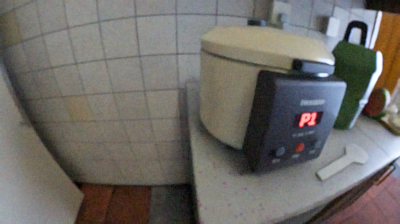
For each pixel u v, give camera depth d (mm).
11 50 395
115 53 530
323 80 174
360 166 242
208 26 535
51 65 489
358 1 506
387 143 289
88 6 417
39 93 535
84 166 831
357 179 216
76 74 537
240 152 304
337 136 336
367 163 244
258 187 233
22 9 334
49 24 406
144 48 542
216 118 277
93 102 617
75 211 670
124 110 665
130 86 610
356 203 759
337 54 317
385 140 301
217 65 232
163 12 485
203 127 373
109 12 447
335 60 328
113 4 436
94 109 636
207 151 306
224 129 272
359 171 231
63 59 491
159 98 661
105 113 656
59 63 494
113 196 886
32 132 481
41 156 517
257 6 512
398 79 876
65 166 816
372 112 371
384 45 972
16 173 352
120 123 697
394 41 845
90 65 532
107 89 599
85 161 807
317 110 187
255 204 206
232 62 209
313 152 225
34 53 440
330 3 517
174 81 631
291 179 241
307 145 213
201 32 544
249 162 233
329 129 209
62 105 593
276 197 214
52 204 511
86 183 933
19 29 368
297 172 253
